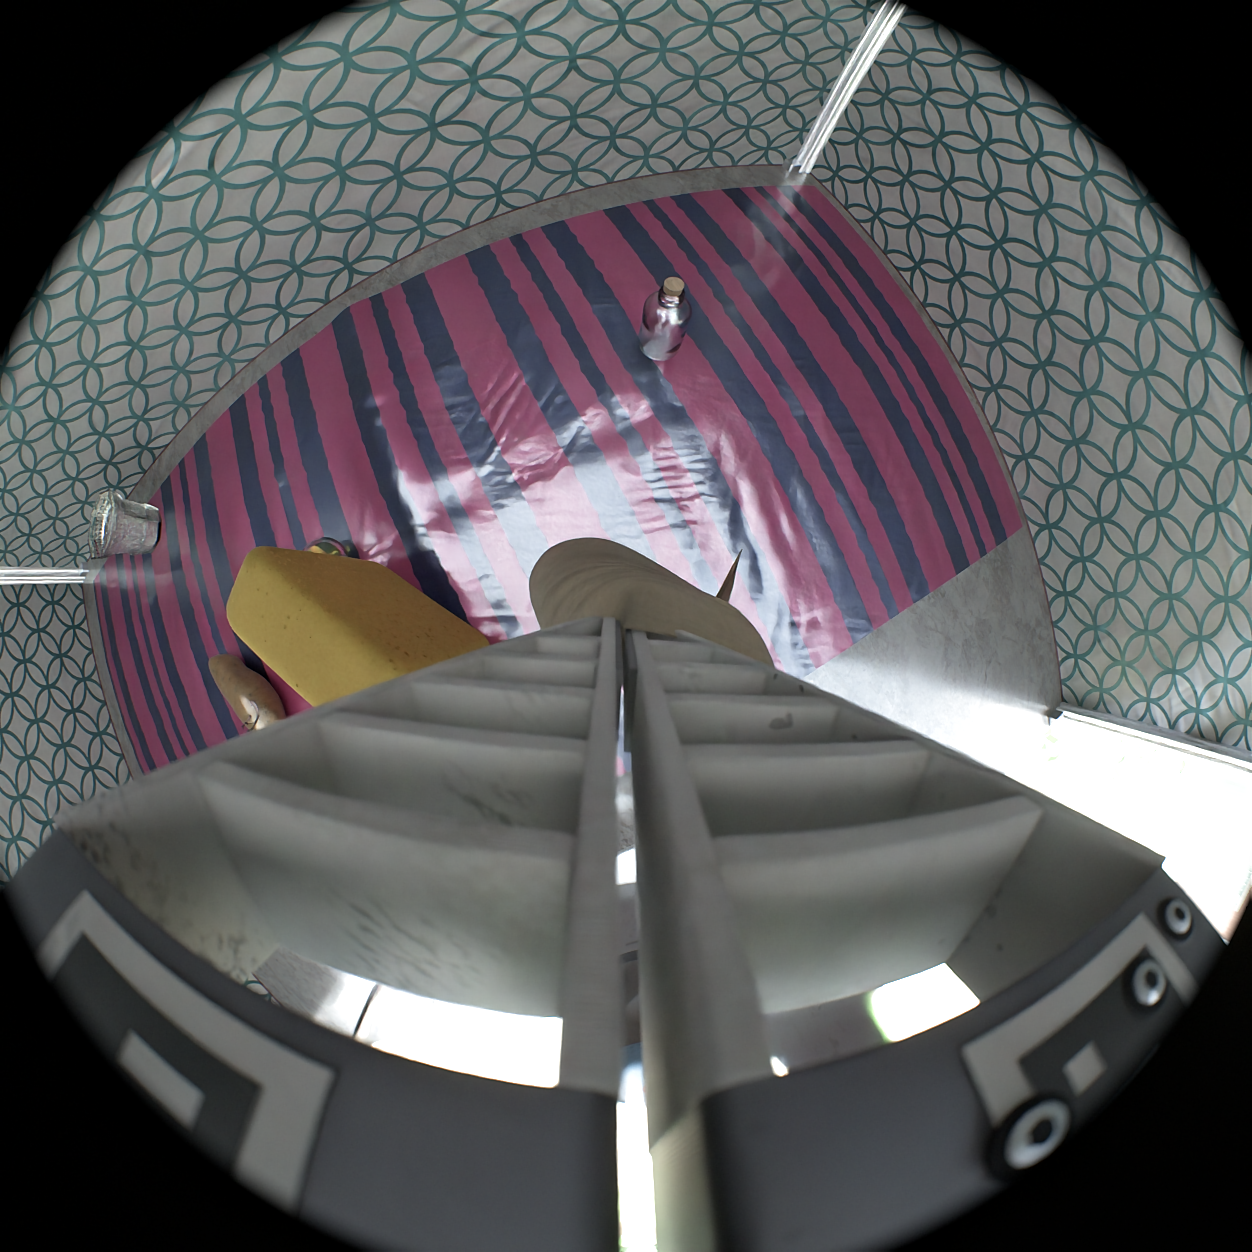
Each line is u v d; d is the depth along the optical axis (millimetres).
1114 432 224
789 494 397
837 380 392
